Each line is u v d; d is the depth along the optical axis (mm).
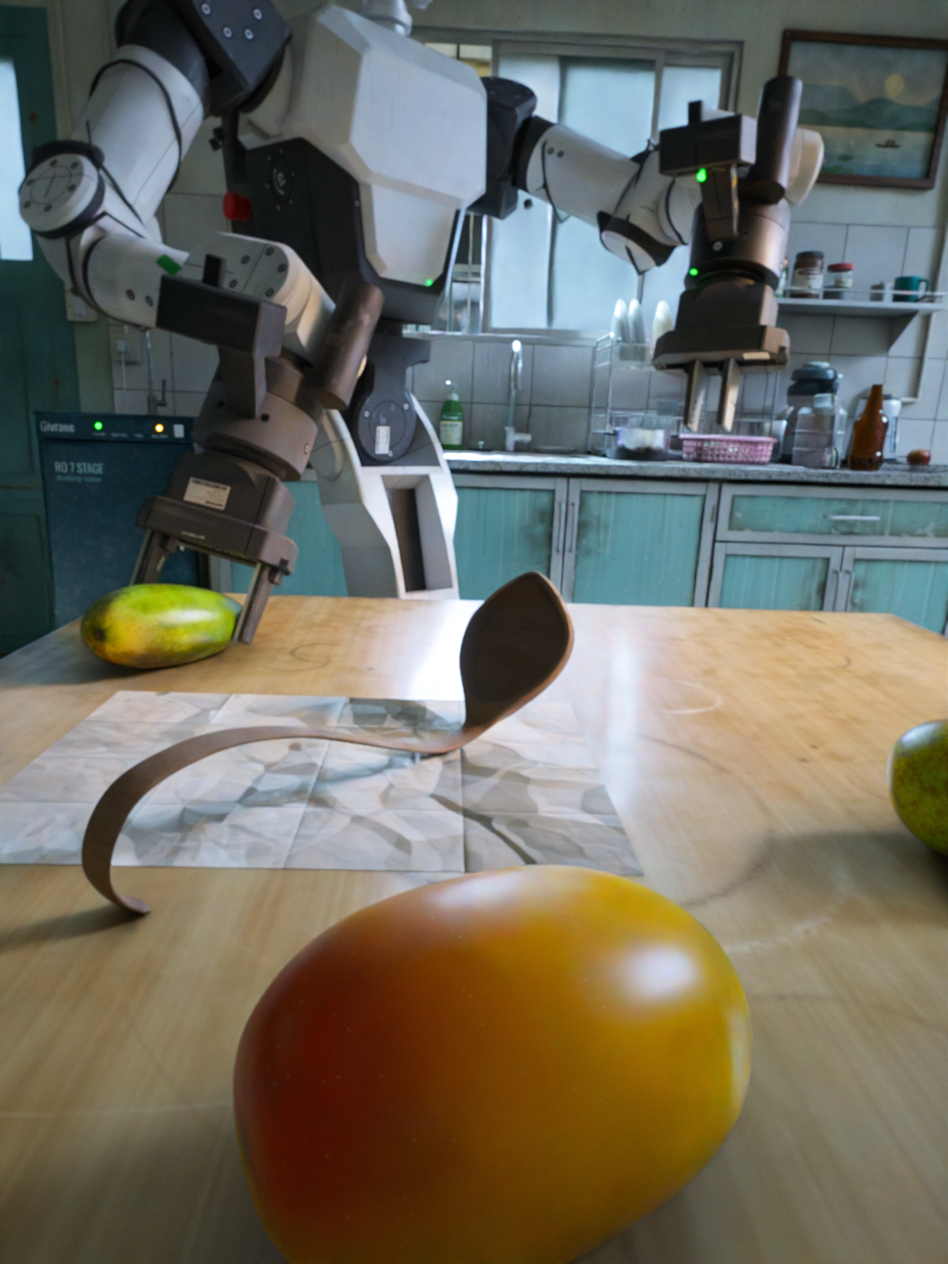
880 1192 195
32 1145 199
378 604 800
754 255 711
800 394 2532
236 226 1051
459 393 2692
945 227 2589
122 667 573
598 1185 148
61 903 297
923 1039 246
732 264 722
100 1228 180
